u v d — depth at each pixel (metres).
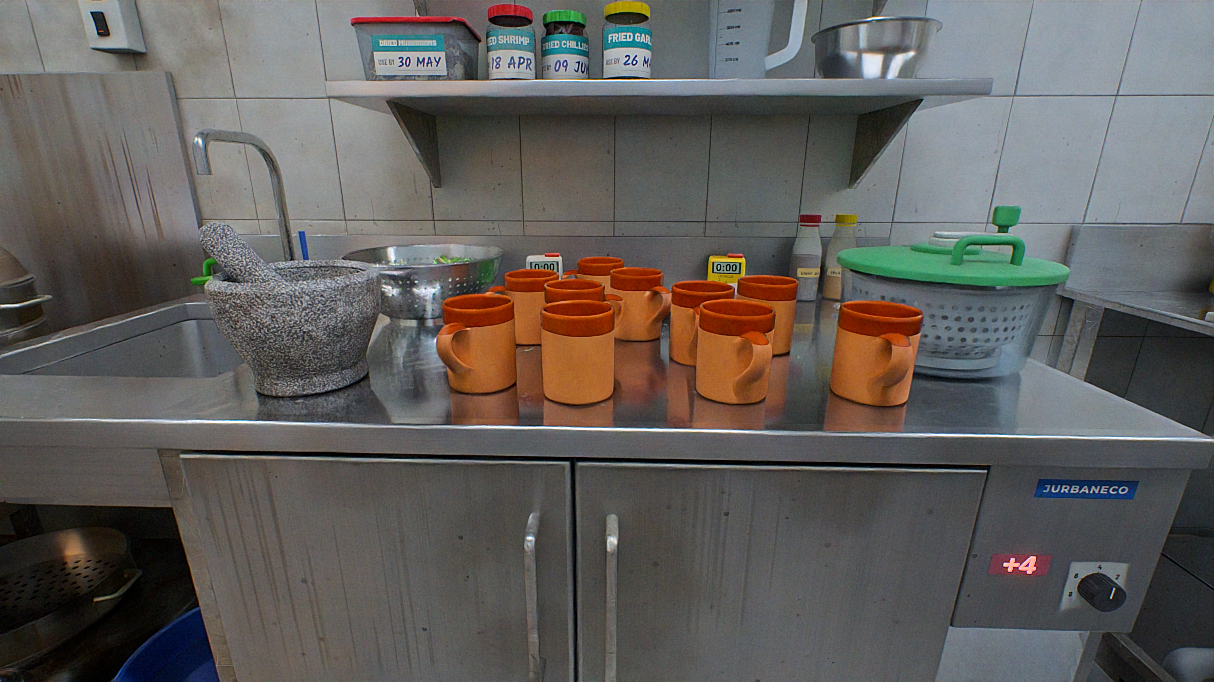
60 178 1.150
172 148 1.123
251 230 1.189
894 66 0.851
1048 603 0.586
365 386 0.635
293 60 1.083
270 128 1.123
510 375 0.630
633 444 0.533
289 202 1.168
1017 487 0.546
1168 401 1.230
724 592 0.591
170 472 0.600
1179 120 1.058
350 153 1.133
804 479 0.546
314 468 0.563
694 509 0.561
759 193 1.127
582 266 0.906
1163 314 0.931
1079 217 1.119
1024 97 1.056
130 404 0.584
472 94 0.840
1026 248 1.141
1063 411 0.570
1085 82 1.044
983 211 1.122
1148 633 1.107
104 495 0.615
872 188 1.116
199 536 0.625
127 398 0.600
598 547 0.579
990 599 0.587
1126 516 0.551
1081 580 0.574
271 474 0.567
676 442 0.531
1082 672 0.647
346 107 1.106
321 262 0.696
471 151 1.123
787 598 0.590
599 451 0.537
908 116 0.894
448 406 0.580
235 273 0.597
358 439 0.543
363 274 0.612
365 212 1.168
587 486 0.558
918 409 0.575
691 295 0.677
